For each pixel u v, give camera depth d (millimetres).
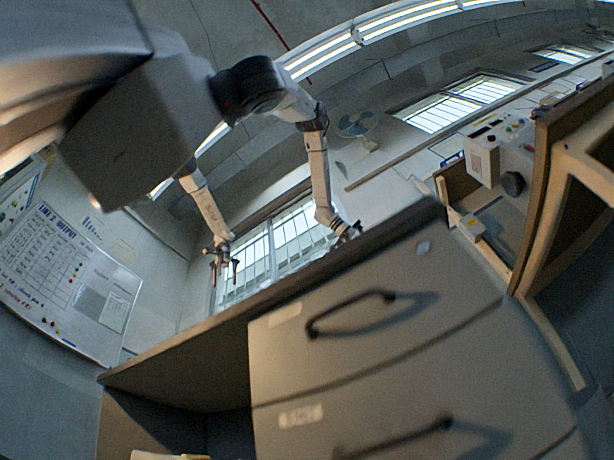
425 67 1992
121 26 150
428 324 260
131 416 686
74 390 818
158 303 1876
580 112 222
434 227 337
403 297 301
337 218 935
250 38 1848
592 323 429
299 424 261
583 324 457
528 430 120
